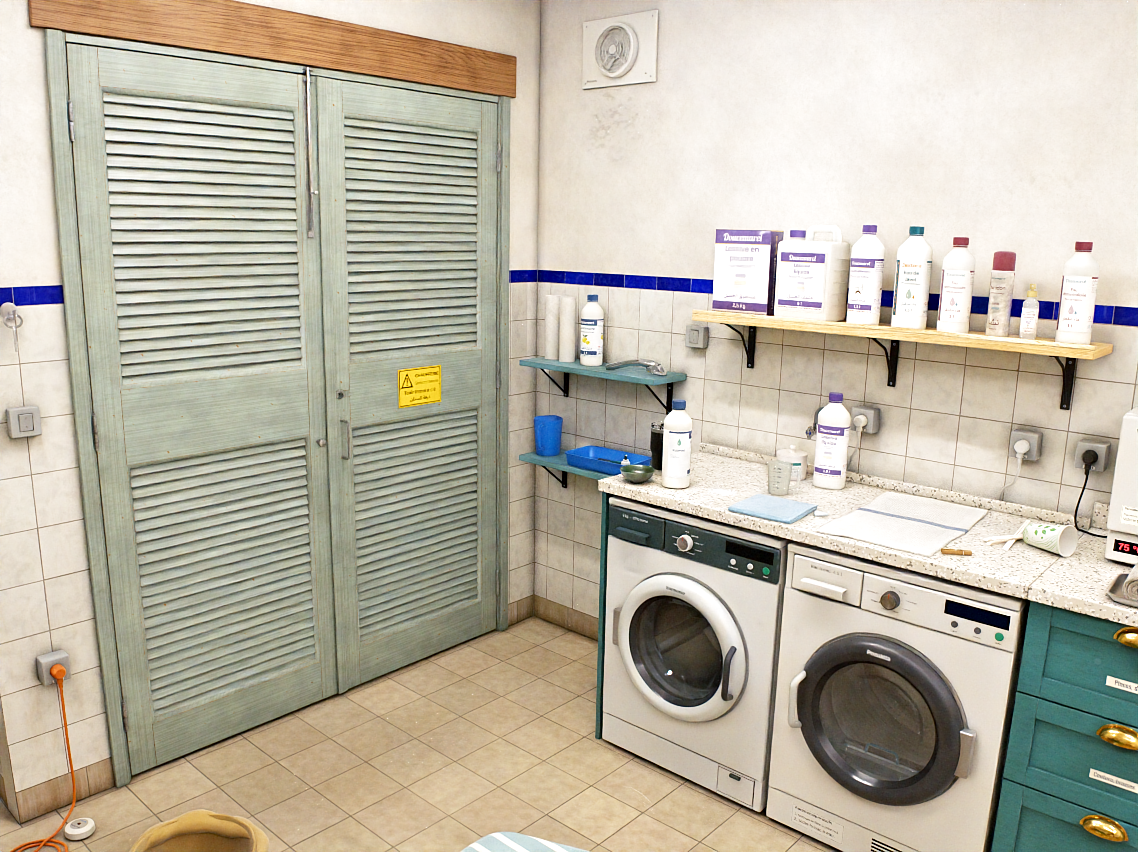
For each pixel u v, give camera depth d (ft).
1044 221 7.997
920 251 8.365
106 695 8.635
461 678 11.335
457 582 12.053
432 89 10.450
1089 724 6.548
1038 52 7.808
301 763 9.414
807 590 7.846
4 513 7.768
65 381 7.989
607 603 9.576
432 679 11.292
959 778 7.253
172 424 8.797
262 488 9.697
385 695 10.871
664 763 9.376
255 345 9.381
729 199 10.113
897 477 9.277
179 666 9.274
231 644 9.711
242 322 9.242
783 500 8.592
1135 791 6.403
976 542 7.604
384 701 10.730
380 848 8.123
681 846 8.237
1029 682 6.805
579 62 11.221
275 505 9.849
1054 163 7.867
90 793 8.708
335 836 8.271
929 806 7.462
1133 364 7.683
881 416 9.301
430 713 10.485
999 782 7.220
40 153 7.537
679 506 8.709
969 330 8.581
